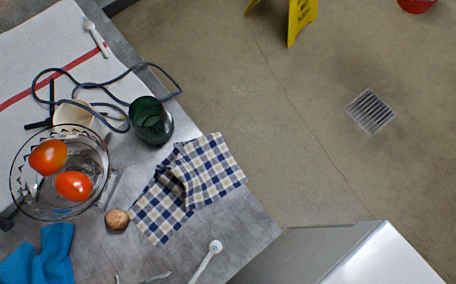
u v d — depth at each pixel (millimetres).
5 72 735
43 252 594
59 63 743
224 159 671
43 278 576
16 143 679
